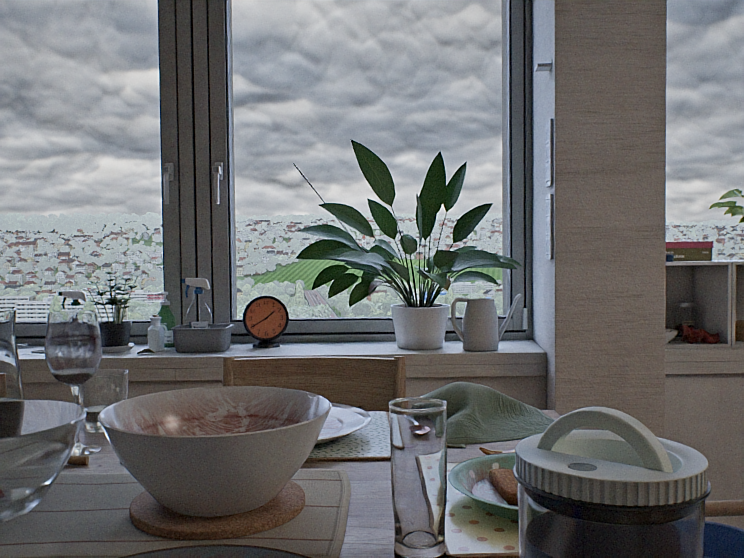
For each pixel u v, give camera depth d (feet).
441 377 7.877
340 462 3.134
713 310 8.304
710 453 7.953
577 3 7.196
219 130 8.785
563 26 7.202
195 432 2.867
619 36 7.214
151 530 2.333
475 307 7.907
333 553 2.177
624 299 7.314
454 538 2.257
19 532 2.369
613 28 7.210
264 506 2.499
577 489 1.295
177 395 2.895
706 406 7.933
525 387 7.895
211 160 8.798
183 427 2.854
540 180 8.197
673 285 8.826
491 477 2.720
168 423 2.824
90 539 2.304
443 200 8.298
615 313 7.317
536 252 8.548
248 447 2.233
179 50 8.739
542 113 8.015
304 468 3.053
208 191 8.807
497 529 2.326
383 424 3.753
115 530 2.378
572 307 7.309
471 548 2.179
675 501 1.275
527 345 8.377
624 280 7.306
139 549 2.222
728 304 7.977
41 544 2.268
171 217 8.815
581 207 7.272
